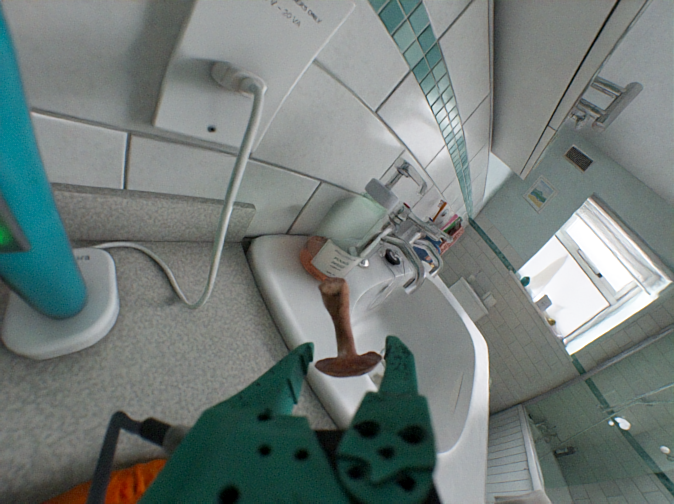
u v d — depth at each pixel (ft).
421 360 1.576
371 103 0.585
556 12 0.250
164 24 0.170
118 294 0.299
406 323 1.855
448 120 0.857
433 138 0.927
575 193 2.861
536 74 0.490
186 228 0.524
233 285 0.582
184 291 0.455
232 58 0.265
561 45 0.315
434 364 1.551
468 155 1.345
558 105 0.538
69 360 0.171
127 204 0.341
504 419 3.293
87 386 0.171
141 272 0.390
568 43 0.292
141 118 0.265
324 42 0.322
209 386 0.335
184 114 0.298
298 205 0.819
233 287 0.577
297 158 0.630
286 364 0.266
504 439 2.737
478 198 2.966
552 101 0.528
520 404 3.292
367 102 0.574
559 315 3.414
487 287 4.481
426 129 0.838
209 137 0.376
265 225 0.798
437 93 0.664
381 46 0.411
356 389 0.546
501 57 0.565
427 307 1.884
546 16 0.279
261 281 0.642
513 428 2.826
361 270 1.120
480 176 2.015
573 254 3.205
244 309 0.549
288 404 0.215
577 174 2.779
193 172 0.451
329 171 0.760
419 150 0.954
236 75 0.228
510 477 1.858
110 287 0.269
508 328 3.985
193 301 0.456
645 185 1.756
